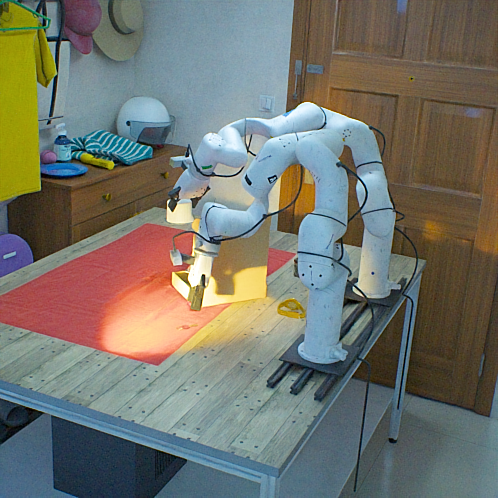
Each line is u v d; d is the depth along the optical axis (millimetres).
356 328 2377
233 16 3484
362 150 2405
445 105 3204
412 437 3299
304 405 1933
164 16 3634
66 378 1986
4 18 2567
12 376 1979
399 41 3210
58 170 3140
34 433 2755
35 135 2811
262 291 2543
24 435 2740
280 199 3632
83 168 3156
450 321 3457
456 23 3087
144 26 3695
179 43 3640
